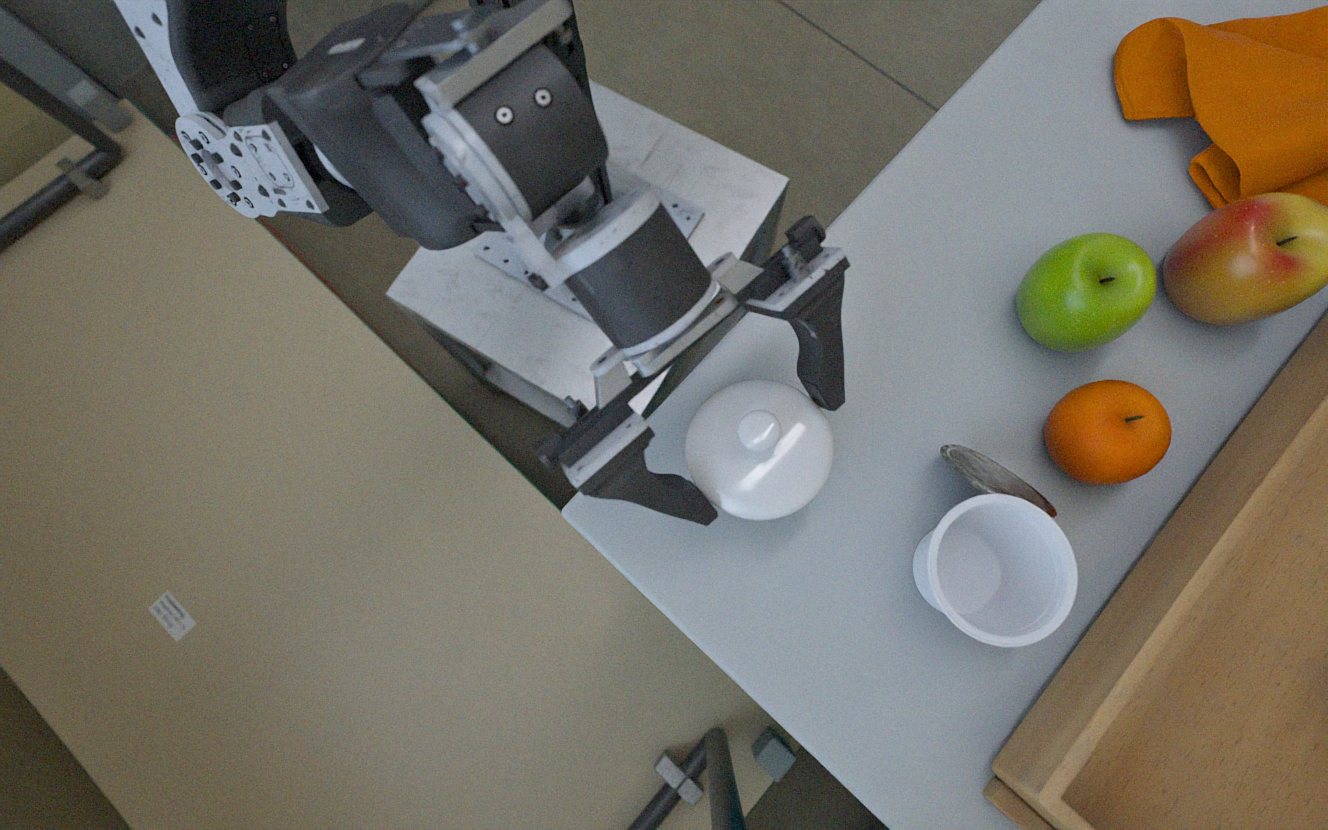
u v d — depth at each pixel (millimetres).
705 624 374
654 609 932
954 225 434
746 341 416
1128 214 433
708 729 891
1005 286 422
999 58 466
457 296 895
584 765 883
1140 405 354
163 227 1106
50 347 1055
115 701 917
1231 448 373
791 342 415
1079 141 448
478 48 233
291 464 997
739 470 334
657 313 274
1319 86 418
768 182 928
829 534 385
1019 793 328
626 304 272
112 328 1061
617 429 298
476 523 969
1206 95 423
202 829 874
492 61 233
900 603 374
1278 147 402
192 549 968
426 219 310
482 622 933
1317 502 366
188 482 994
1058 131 450
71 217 1114
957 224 434
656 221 268
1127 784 333
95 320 1065
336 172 319
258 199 355
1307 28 451
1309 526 363
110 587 957
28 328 1064
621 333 284
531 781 879
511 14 241
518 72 237
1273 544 361
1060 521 384
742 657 369
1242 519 324
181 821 878
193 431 1014
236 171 346
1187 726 339
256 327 1056
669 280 272
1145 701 342
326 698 911
